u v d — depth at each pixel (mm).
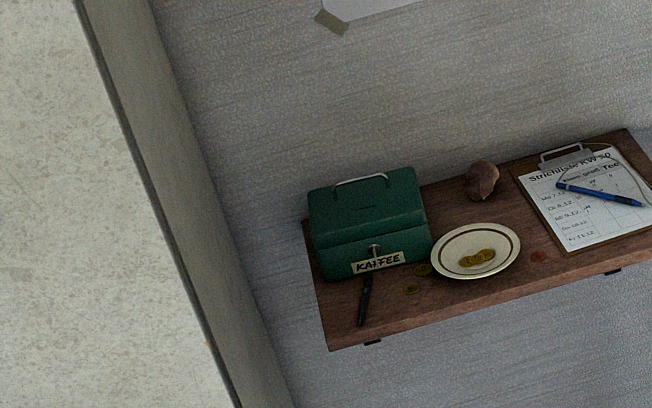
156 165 1126
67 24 961
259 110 1538
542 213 1499
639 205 1456
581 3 1522
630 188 1497
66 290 1101
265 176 1593
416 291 1429
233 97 1522
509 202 1546
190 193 1313
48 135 1012
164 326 1140
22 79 981
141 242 1085
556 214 1489
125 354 1152
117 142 1026
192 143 1463
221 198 1601
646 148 1659
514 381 1862
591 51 1562
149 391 1182
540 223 1488
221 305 1303
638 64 1583
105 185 1047
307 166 1594
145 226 1076
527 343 1823
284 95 1532
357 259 1473
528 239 1465
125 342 1144
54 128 1010
